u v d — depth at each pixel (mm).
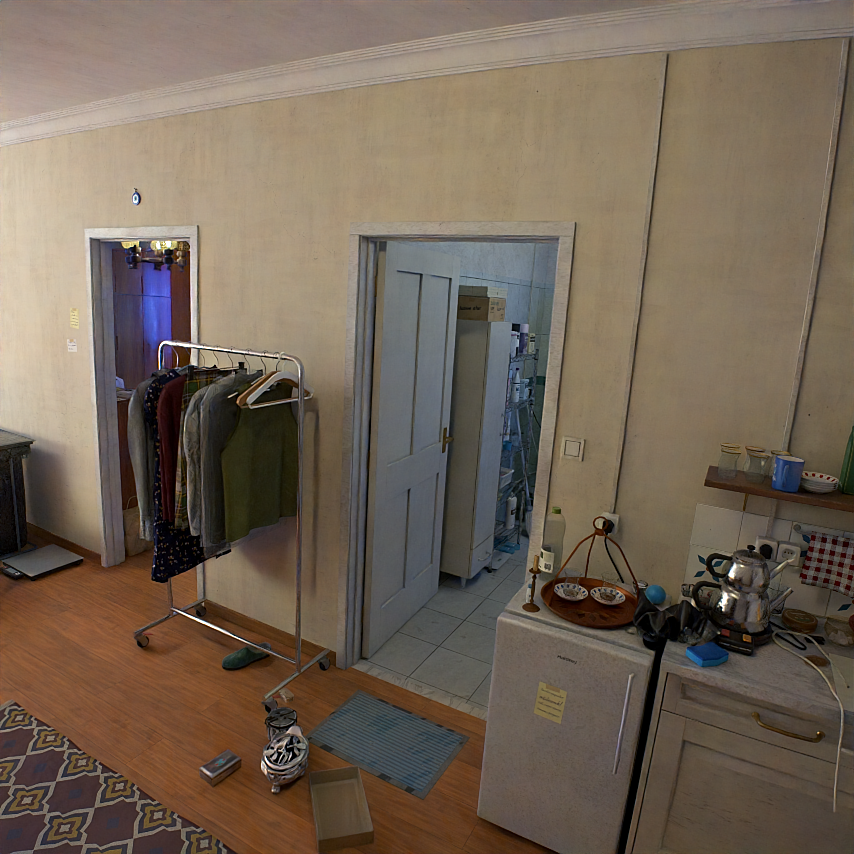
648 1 1782
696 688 1666
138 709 2585
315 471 2888
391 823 2100
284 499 2848
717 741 1650
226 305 3004
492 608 3697
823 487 1736
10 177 3781
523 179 2198
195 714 2587
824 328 1817
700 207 1933
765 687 1544
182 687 2760
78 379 3719
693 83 1882
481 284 4057
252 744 2438
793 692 1525
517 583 4051
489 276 4155
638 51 1934
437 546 3733
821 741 1524
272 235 2797
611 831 1855
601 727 1819
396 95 2387
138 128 3128
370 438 2860
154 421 2678
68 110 3246
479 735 2582
